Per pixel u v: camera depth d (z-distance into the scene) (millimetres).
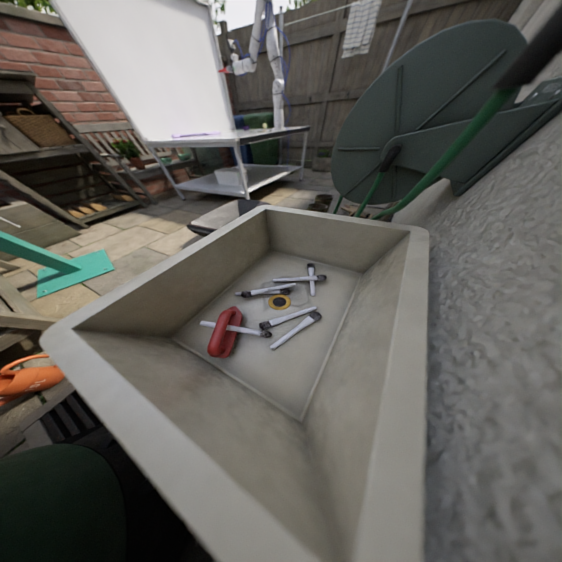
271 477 123
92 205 1618
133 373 168
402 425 119
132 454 116
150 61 1325
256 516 95
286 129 1588
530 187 207
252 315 404
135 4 1139
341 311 398
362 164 409
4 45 1129
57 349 176
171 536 305
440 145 315
